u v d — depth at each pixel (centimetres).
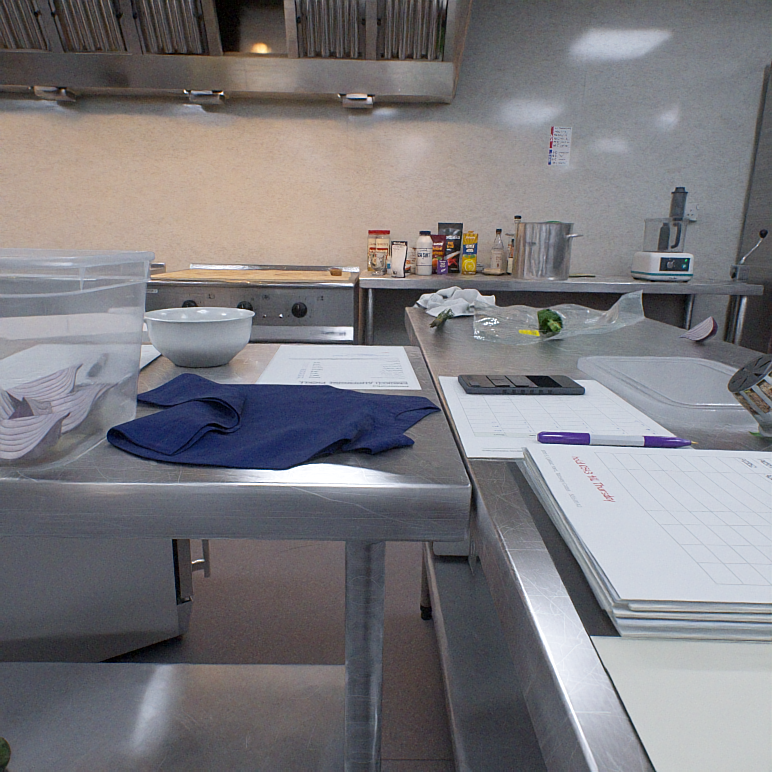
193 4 268.0
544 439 53.8
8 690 104.3
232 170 314.8
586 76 305.9
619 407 66.9
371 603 55.5
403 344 338.6
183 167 314.1
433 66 284.5
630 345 108.9
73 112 306.9
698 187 320.0
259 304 246.1
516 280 274.4
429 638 165.9
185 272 282.2
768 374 54.5
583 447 47.8
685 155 315.9
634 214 323.0
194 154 312.6
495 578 38.4
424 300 153.5
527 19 299.2
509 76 305.5
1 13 270.0
